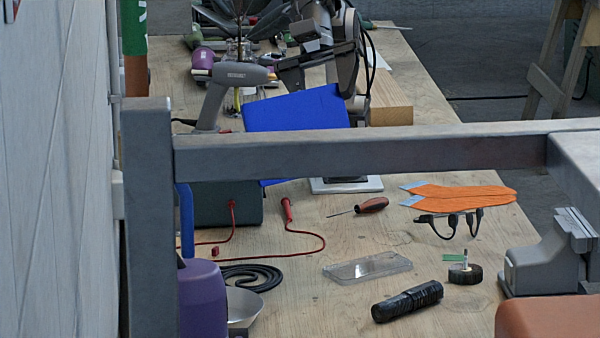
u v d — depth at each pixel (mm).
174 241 790
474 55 7777
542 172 6026
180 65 4091
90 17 1983
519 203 5730
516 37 8120
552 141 782
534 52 7821
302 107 2542
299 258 2802
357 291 2657
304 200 3093
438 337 2479
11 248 794
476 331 2498
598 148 766
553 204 5716
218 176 784
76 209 1441
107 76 2618
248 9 3598
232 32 4297
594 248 2544
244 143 781
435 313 2567
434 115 3636
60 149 1238
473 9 8562
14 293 799
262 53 4201
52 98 1168
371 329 2510
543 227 5494
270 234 2917
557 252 2575
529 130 796
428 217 2890
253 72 3434
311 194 3126
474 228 2936
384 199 3029
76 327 1355
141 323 801
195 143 781
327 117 2553
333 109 2557
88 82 1834
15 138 844
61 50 1312
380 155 789
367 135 790
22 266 852
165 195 781
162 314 801
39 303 959
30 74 967
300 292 2656
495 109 6880
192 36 4220
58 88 1247
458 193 3114
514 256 2609
